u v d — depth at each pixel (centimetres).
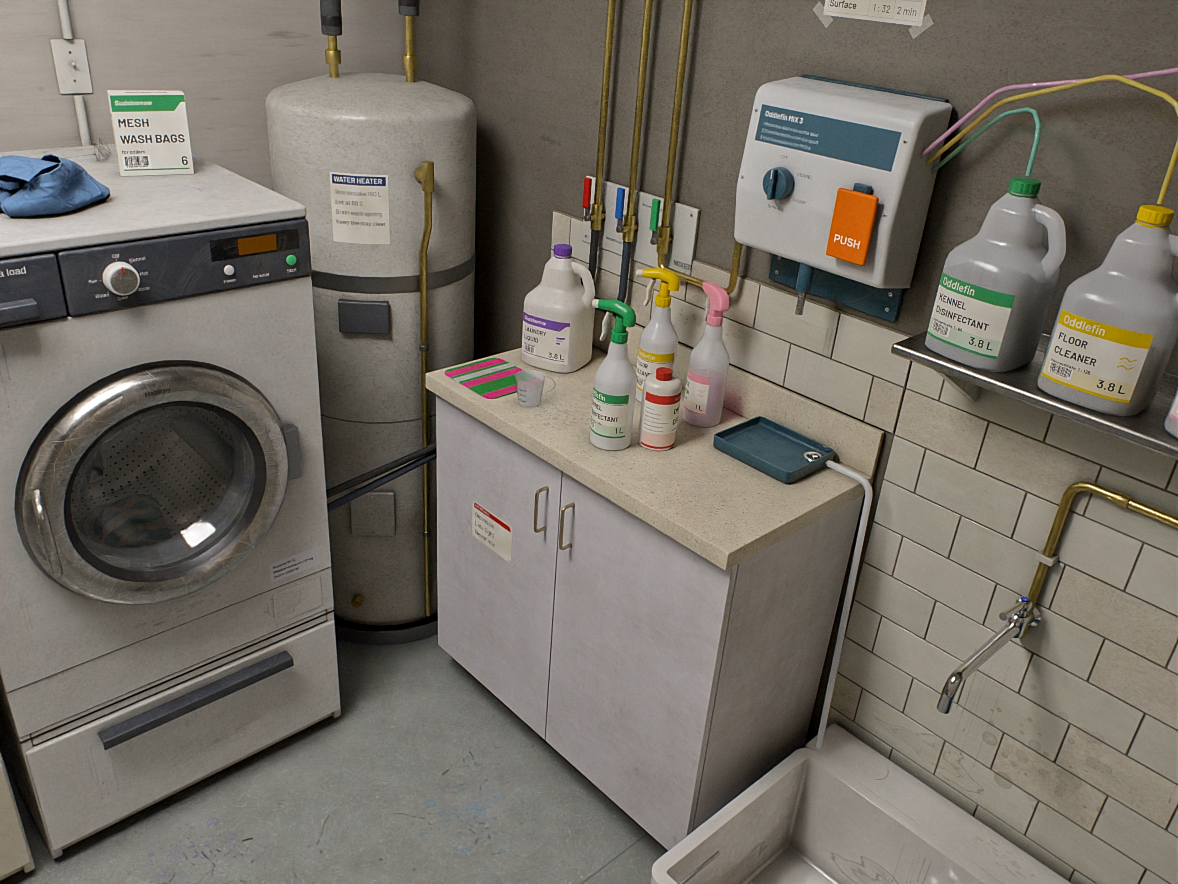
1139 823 170.8
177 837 212.3
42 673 184.3
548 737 230.4
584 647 208.5
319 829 216.8
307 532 214.9
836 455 196.4
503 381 219.7
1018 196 144.4
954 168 163.8
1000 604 179.3
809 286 179.4
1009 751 186.5
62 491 168.8
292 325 192.1
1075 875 183.2
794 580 187.0
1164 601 156.9
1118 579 161.6
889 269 165.7
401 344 235.7
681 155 207.3
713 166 201.7
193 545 195.6
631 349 233.2
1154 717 163.8
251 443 193.0
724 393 205.6
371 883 205.5
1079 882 183.0
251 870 206.3
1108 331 135.0
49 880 200.9
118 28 217.0
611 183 223.8
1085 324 136.9
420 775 232.7
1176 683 159.1
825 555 192.4
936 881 189.4
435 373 221.8
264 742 230.1
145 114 190.9
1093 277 137.0
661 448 194.9
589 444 195.8
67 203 166.2
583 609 204.8
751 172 178.4
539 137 239.4
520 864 212.3
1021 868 184.5
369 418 243.0
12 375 159.8
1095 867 179.6
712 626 175.8
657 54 204.6
